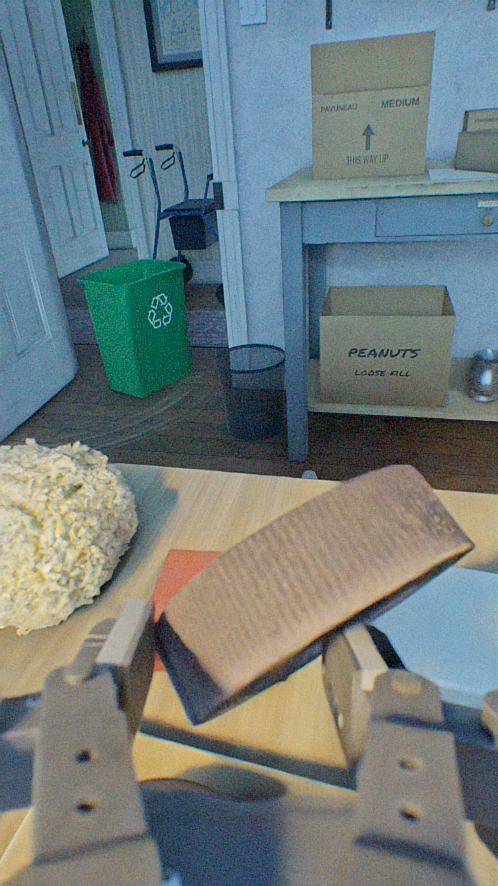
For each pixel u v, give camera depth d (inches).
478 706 10.25
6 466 13.51
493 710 3.74
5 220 83.92
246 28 70.26
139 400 95.06
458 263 78.14
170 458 77.93
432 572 5.76
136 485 17.64
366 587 4.63
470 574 12.56
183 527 15.64
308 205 58.41
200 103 136.33
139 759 8.90
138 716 4.83
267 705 10.75
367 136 58.13
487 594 12.02
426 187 53.28
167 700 11.00
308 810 2.89
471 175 54.33
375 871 2.09
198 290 153.37
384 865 2.12
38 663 12.00
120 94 138.80
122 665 4.27
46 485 12.68
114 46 133.68
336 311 80.02
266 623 4.67
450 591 12.17
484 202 54.19
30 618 12.20
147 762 8.85
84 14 176.72
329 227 59.01
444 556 4.93
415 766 2.89
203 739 10.26
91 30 178.54
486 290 79.04
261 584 4.77
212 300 143.95
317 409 73.02
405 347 67.18
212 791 7.23
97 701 3.68
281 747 10.02
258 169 78.38
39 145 161.92
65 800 2.53
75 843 2.29
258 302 88.45
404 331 66.20
